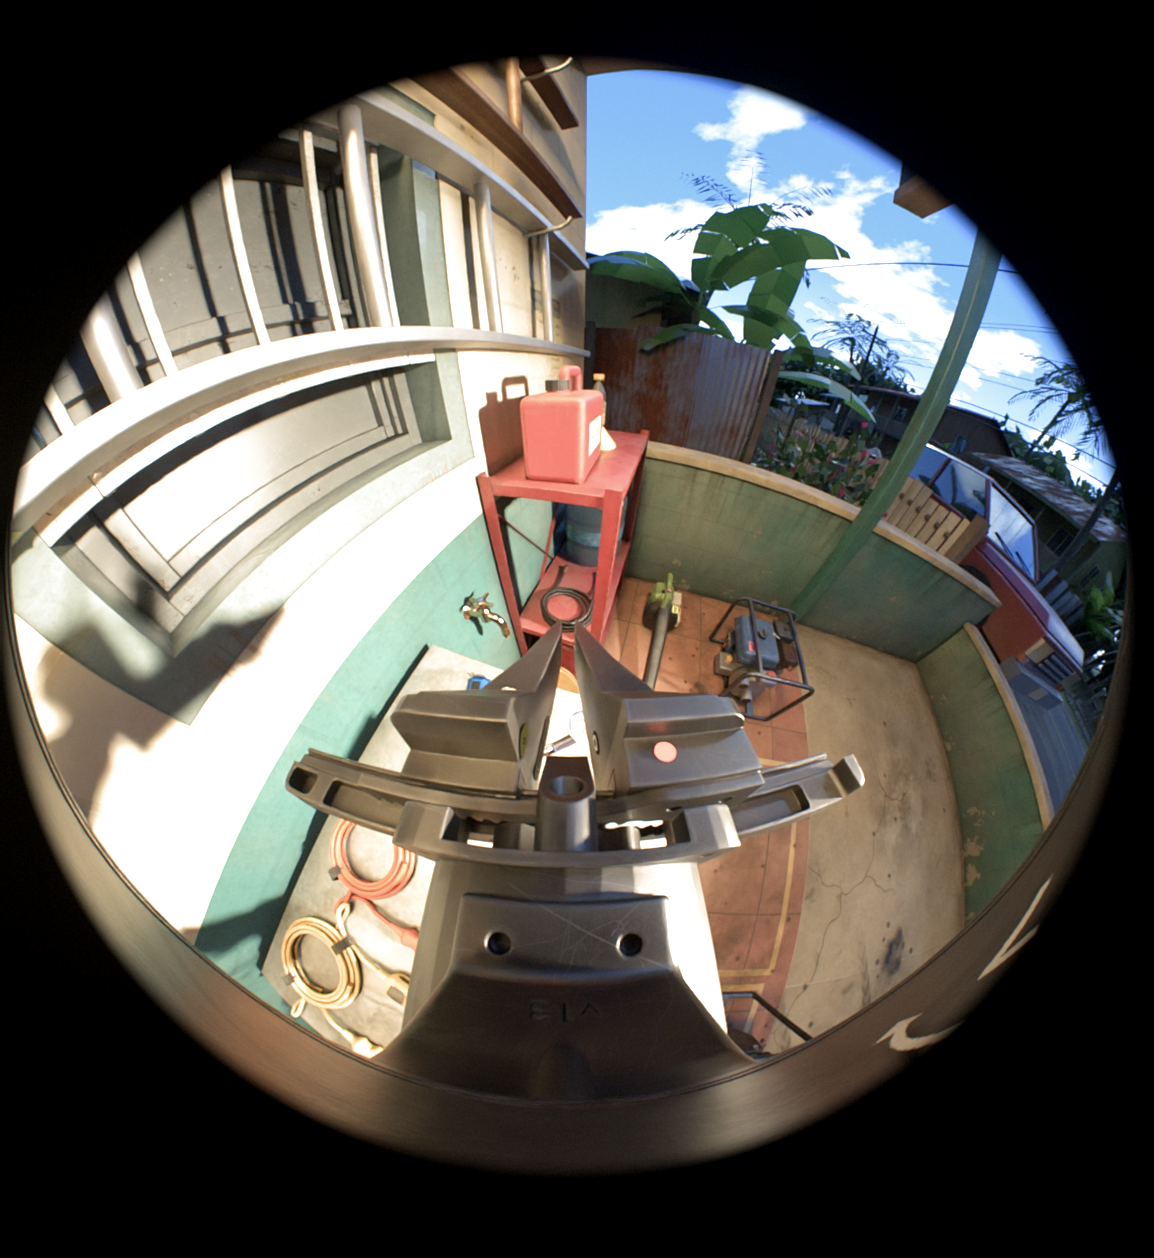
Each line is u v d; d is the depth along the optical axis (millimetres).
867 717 1025
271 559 206
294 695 259
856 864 554
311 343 109
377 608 393
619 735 53
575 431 438
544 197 211
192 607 150
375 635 400
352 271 149
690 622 1529
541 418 430
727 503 1177
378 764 362
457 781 50
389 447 389
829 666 1281
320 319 172
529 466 519
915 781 697
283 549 218
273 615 221
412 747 55
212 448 138
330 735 324
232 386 78
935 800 572
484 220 157
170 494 106
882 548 902
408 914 214
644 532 1498
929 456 1383
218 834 117
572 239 393
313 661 287
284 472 254
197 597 155
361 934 174
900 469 543
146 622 87
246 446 182
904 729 917
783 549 1218
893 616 1110
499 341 331
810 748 980
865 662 1274
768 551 1269
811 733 1029
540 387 655
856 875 519
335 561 294
